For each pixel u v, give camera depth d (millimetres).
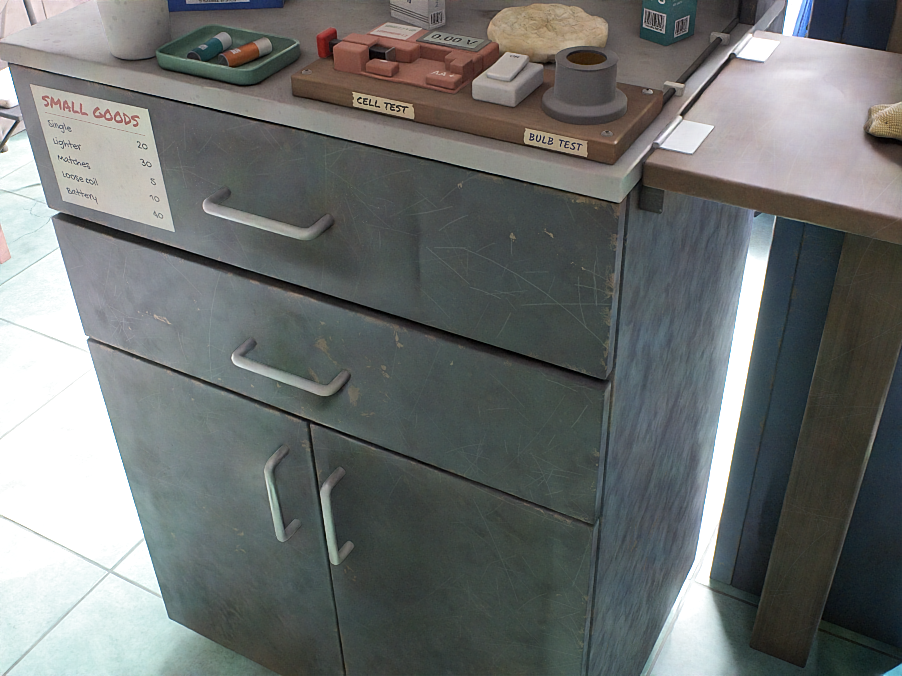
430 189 802
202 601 1378
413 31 850
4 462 1812
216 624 1395
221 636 1408
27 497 1742
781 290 1240
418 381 928
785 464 1377
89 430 1876
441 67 819
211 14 995
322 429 1038
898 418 1254
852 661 1439
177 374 1114
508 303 826
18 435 1869
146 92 895
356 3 1008
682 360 1051
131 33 888
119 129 944
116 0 869
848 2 1028
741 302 2143
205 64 856
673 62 870
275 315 978
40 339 2104
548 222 764
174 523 1299
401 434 980
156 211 981
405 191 816
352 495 1074
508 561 1005
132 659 1475
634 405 920
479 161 760
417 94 786
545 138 737
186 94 872
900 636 1439
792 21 3434
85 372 2015
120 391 1191
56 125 986
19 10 2786
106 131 954
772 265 1228
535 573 994
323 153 837
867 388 1142
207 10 1004
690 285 989
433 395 928
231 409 1098
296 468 1098
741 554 1505
